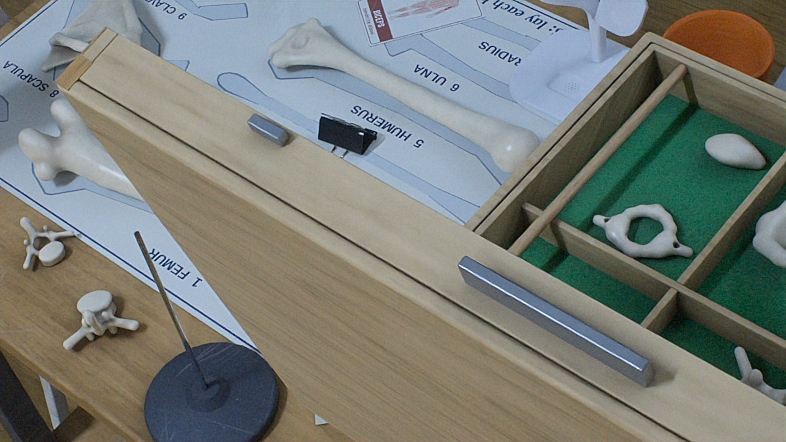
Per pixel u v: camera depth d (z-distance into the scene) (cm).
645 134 122.5
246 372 130.9
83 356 136.6
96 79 72.5
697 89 122.0
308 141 67.4
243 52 158.8
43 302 141.3
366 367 79.6
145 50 72.7
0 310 141.4
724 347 108.7
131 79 72.0
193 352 133.3
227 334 135.8
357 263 63.5
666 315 109.4
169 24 163.2
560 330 58.4
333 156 66.6
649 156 121.0
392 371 76.1
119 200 148.0
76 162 146.8
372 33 157.8
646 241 115.7
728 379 56.7
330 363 85.5
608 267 113.3
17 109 158.2
